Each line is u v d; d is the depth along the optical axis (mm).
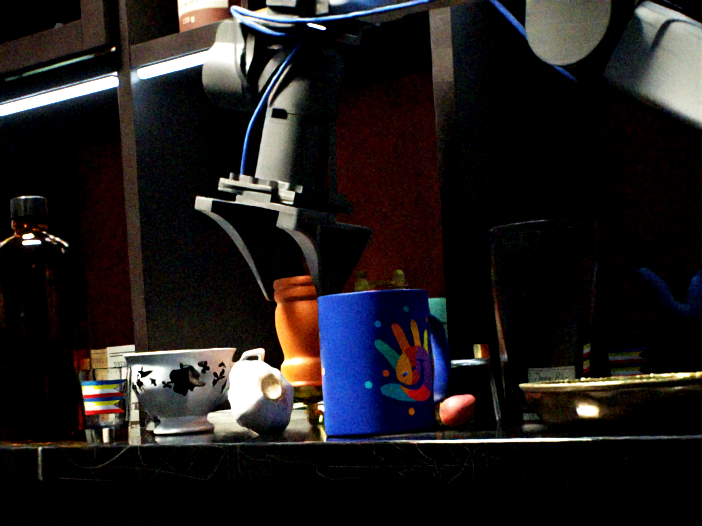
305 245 1030
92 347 1761
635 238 1277
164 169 1349
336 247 1063
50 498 1072
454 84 1084
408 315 910
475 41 1115
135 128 1318
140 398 1128
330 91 1030
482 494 819
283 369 1106
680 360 1028
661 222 1260
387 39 1264
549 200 1215
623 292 1287
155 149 1340
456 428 938
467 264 1089
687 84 816
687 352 1022
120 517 1022
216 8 1294
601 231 1299
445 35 1087
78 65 1363
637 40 827
